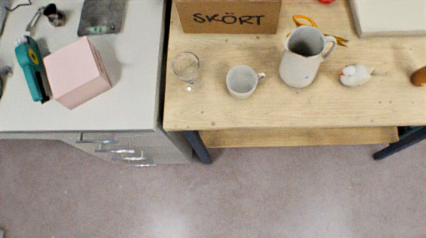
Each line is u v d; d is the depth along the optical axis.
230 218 1.691
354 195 1.668
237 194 1.728
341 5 1.059
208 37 1.059
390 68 0.971
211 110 0.977
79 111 0.971
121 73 0.999
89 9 1.074
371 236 1.590
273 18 0.953
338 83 0.970
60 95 0.882
